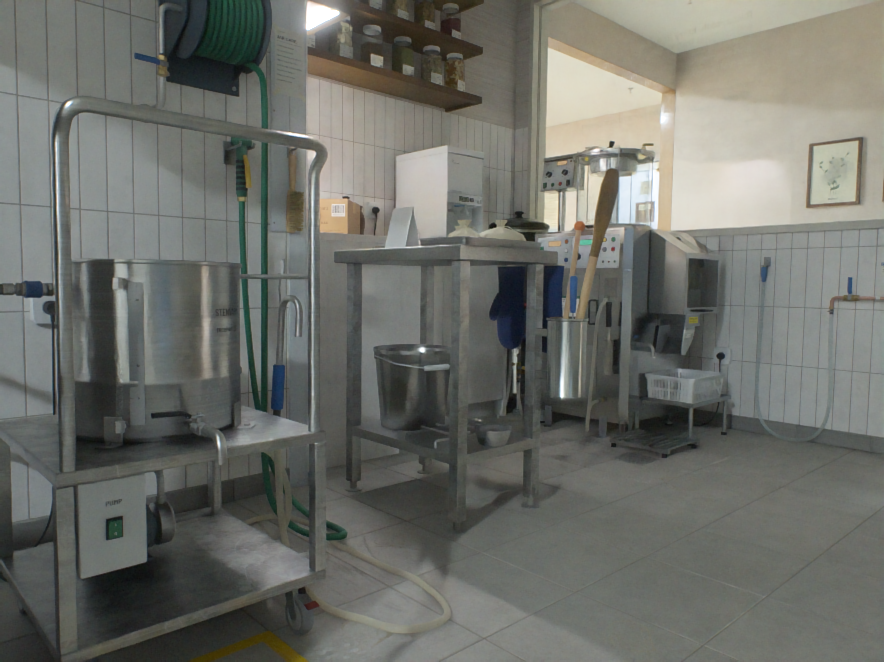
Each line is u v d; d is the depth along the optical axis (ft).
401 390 6.997
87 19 5.751
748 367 10.581
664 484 7.701
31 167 5.531
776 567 5.442
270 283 7.076
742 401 10.669
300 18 7.110
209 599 3.894
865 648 4.227
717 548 5.824
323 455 4.268
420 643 4.218
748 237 10.510
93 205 5.867
